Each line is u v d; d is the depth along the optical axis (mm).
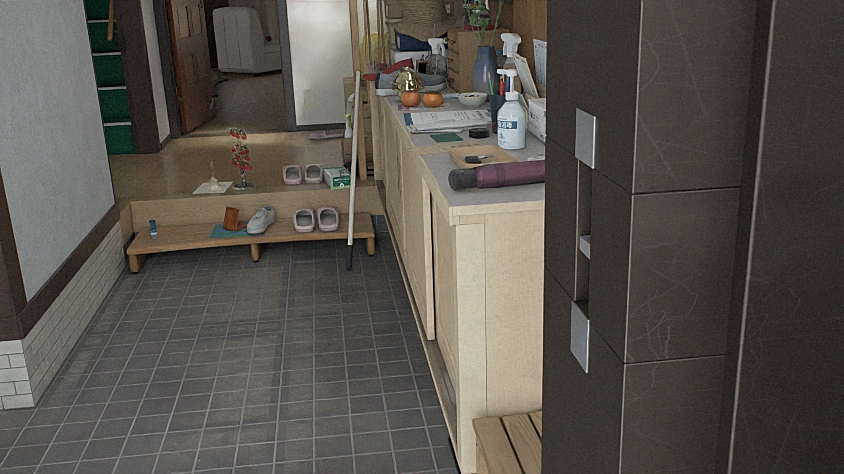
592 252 400
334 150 5201
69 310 3127
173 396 2746
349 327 3228
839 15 317
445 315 2237
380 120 4156
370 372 2856
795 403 370
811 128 330
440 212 2185
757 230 341
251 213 4259
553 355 487
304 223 4104
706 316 364
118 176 4723
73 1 3484
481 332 1708
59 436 2526
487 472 1727
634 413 375
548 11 445
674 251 353
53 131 3105
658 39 323
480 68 2839
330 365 2919
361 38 5752
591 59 381
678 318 363
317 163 4858
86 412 2662
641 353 366
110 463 2373
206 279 3806
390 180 3503
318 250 4149
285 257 4064
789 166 334
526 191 1700
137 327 3304
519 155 2031
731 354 366
